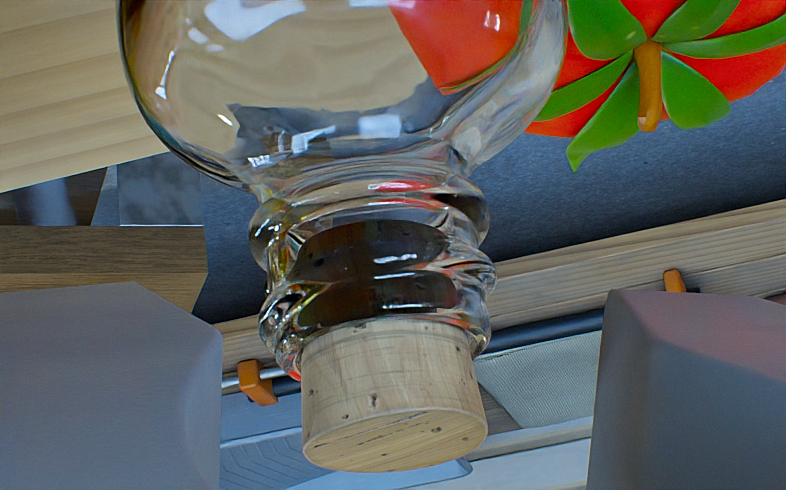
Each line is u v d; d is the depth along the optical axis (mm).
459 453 168
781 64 245
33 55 301
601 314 2088
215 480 130
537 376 2258
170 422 107
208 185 2289
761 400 121
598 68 235
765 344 133
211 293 2582
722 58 236
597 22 221
